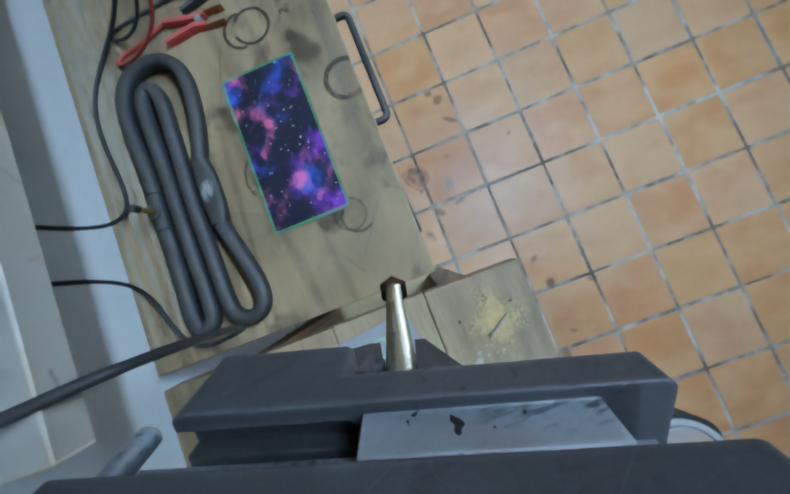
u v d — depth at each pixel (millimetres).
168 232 457
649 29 1270
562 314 1246
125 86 475
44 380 140
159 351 170
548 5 1315
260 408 52
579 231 1256
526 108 1303
